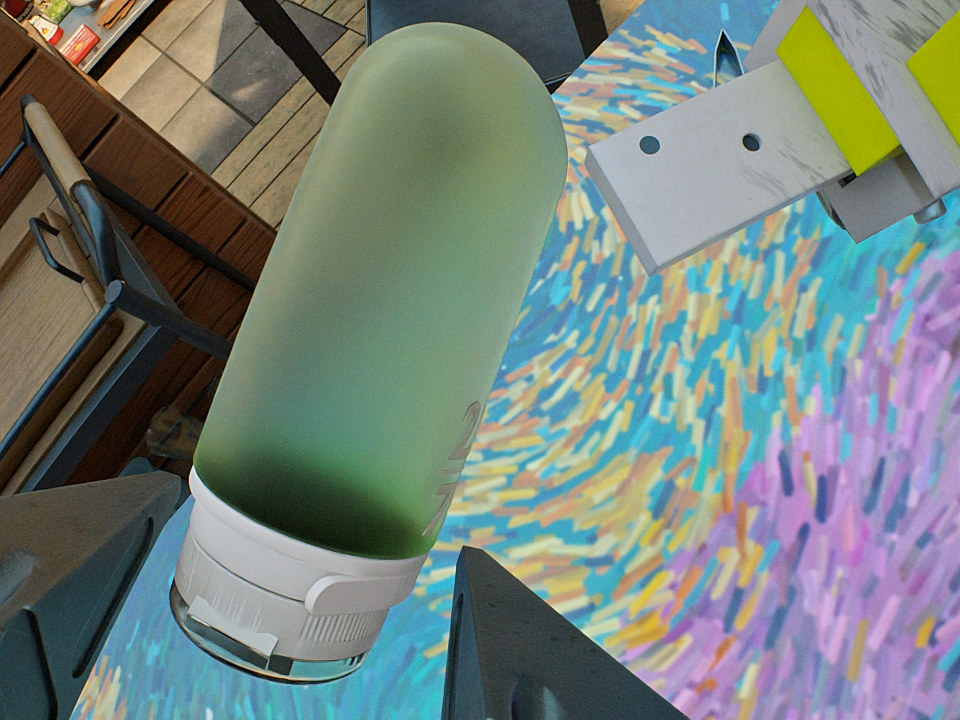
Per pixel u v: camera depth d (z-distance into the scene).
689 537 0.375
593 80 0.516
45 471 0.540
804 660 0.330
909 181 0.087
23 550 0.075
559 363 0.443
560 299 0.459
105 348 0.547
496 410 0.448
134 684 0.482
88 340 0.503
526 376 0.449
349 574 0.093
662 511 0.386
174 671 0.472
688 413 0.400
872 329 0.375
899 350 0.365
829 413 0.369
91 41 2.289
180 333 0.561
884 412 0.357
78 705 0.496
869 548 0.337
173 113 2.092
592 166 0.091
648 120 0.088
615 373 0.426
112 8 2.311
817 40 0.079
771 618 0.344
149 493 0.104
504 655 0.087
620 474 0.403
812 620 0.336
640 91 0.495
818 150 0.087
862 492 0.348
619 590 0.379
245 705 0.441
